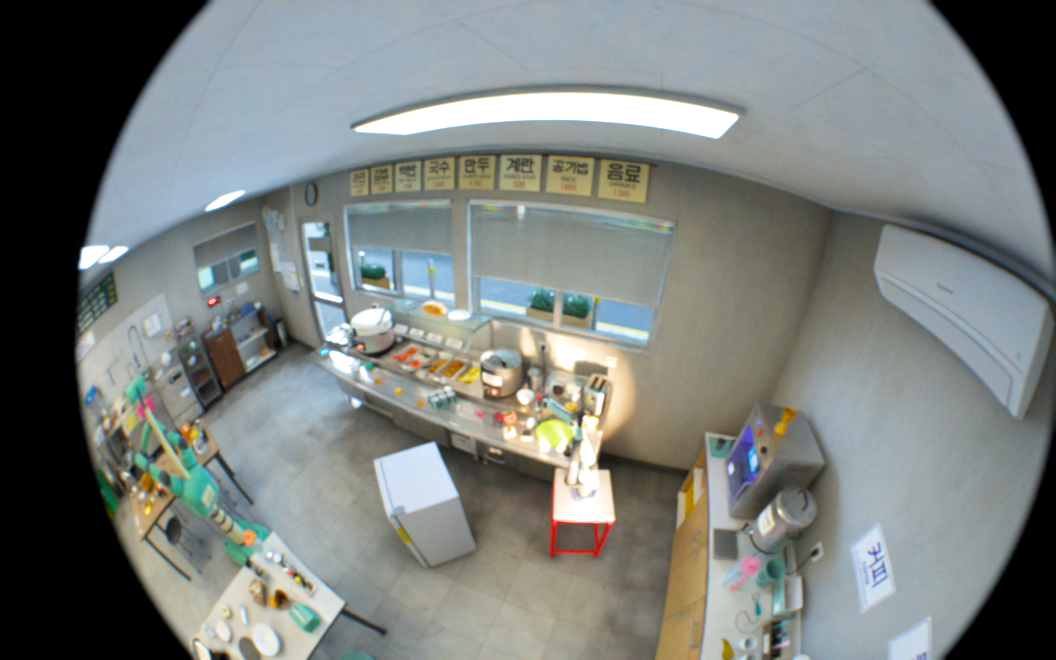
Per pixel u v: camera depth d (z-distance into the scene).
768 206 1.636
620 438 2.814
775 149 0.797
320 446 2.499
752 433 1.542
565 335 2.492
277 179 1.857
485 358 2.297
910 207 0.568
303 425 2.670
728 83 0.421
